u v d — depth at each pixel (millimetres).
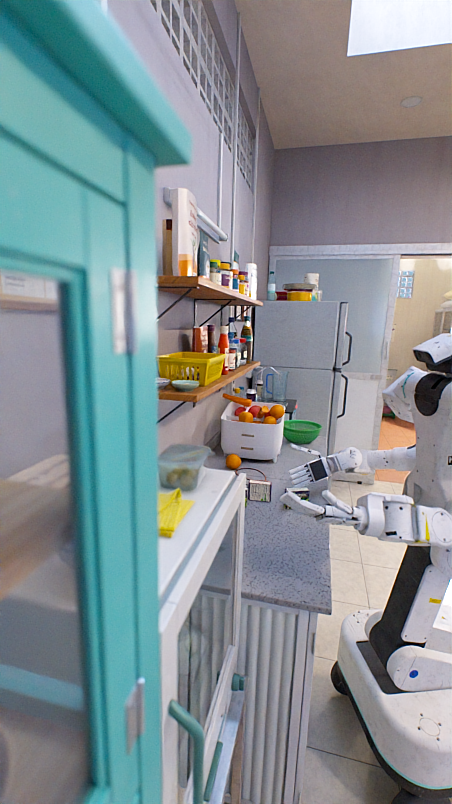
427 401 1069
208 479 790
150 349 270
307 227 3402
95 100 191
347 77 2355
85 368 206
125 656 272
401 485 3677
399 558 2502
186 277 1003
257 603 964
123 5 931
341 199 3293
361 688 1251
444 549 1065
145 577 293
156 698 338
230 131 2105
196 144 1485
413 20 2066
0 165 139
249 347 1948
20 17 140
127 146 220
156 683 335
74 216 181
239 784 1010
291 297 2822
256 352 2893
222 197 1889
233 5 1815
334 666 1535
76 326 195
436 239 3181
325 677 1636
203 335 1480
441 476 1075
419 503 1203
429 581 1149
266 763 1065
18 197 148
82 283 196
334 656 1741
